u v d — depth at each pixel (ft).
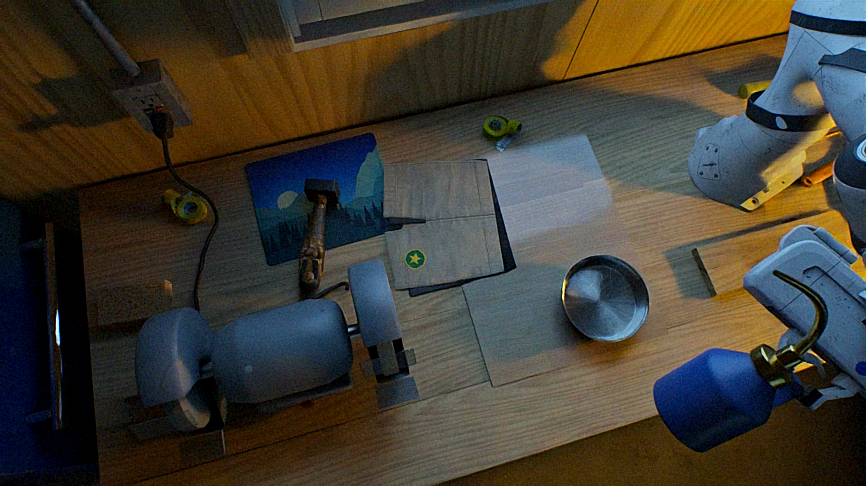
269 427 2.787
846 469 5.652
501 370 2.926
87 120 2.691
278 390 2.376
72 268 3.569
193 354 2.388
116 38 2.205
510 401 2.884
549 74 3.489
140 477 2.683
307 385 2.416
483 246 3.139
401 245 3.129
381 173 3.283
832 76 2.319
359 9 2.640
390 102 3.286
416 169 3.291
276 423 2.795
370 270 2.426
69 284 3.487
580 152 3.390
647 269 3.164
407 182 3.263
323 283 3.050
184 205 3.109
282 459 2.740
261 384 2.330
